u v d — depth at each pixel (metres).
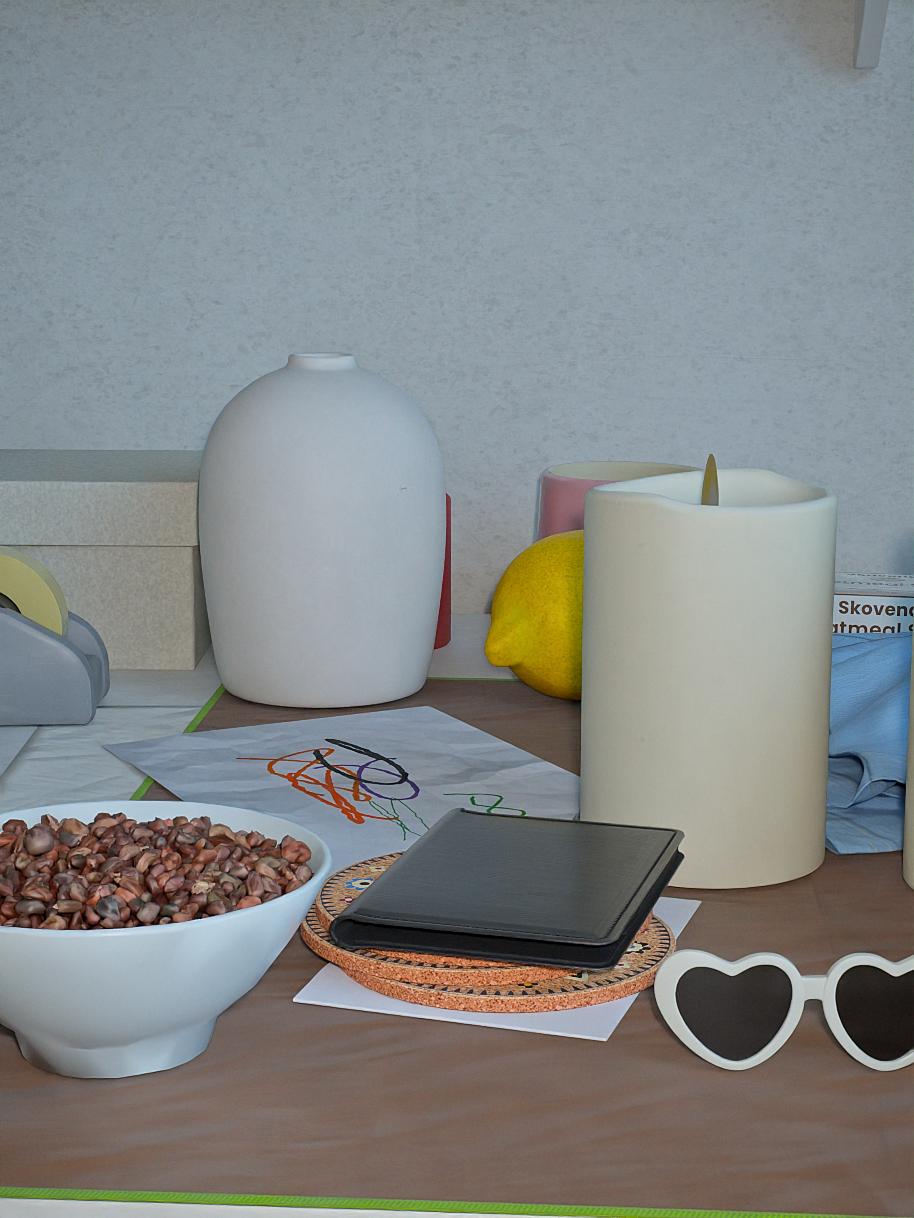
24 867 0.541
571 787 0.818
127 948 0.510
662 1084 0.546
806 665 0.695
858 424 1.158
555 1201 0.483
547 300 1.157
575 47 1.132
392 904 0.605
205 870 0.542
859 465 1.162
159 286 1.169
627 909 0.603
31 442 1.190
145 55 1.147
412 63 1.139
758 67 1.128
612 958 0.584
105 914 0.511
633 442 1.168
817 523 0.689
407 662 0.949
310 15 1.138
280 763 0.851
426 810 0.787
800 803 0.703
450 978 0.595
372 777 0.831
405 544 0.930
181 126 1.153
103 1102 0.534
